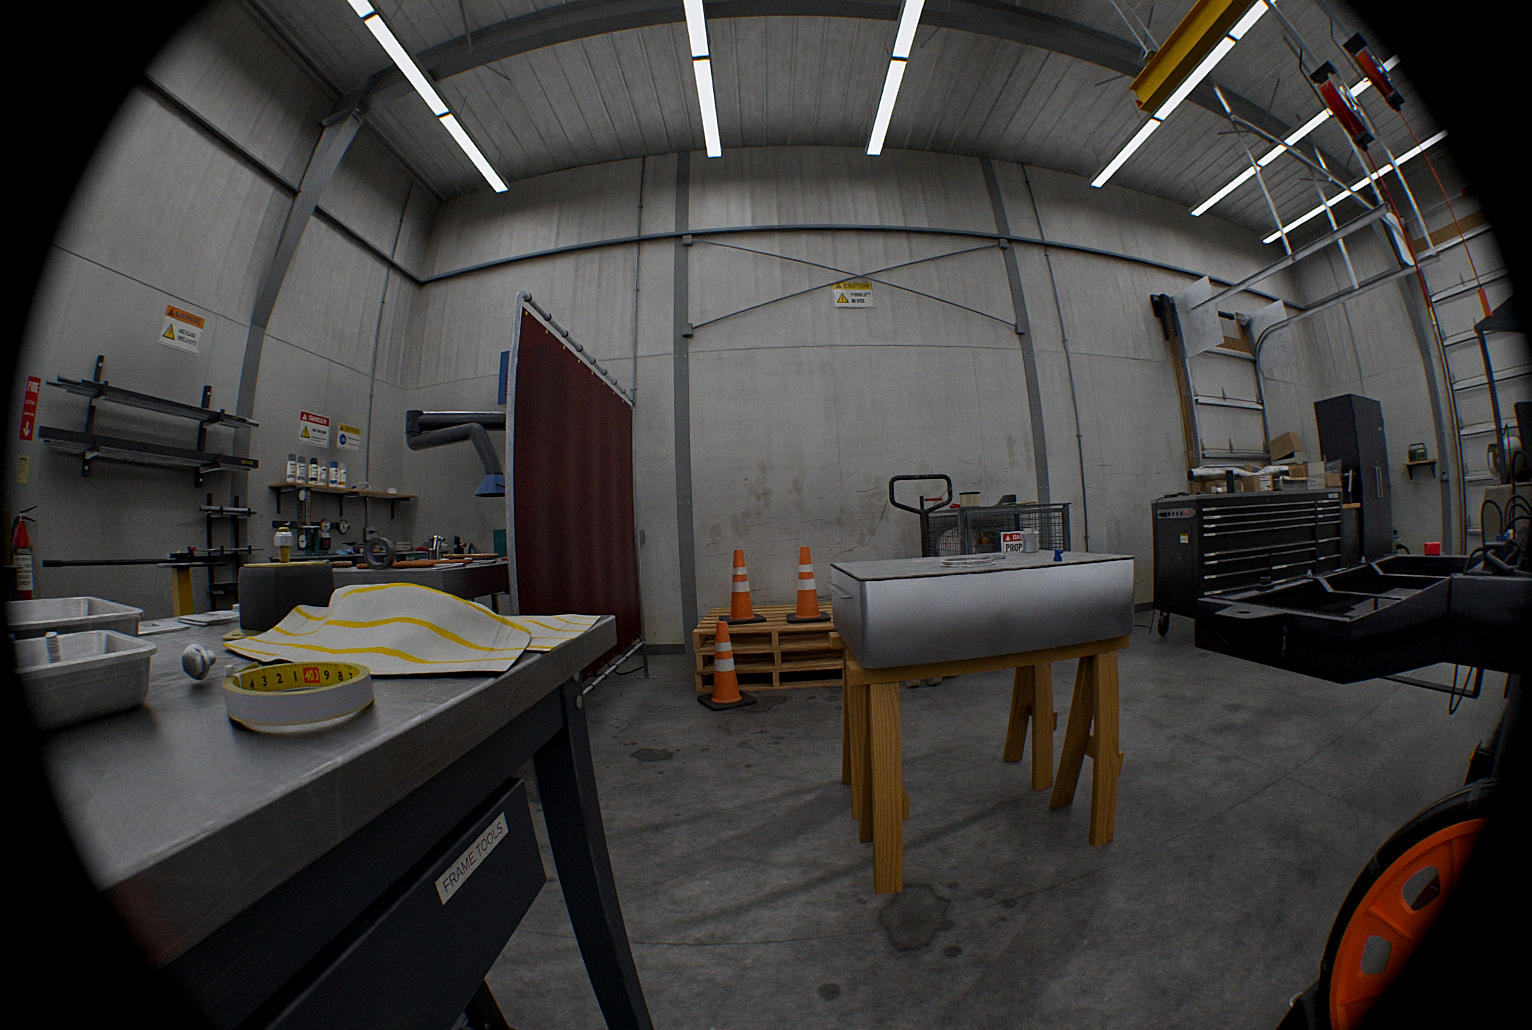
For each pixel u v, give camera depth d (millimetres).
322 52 1693
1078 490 4131
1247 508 2685
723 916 1033
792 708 2666
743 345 4142
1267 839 803
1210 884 756
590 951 413
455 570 1473
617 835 1410
